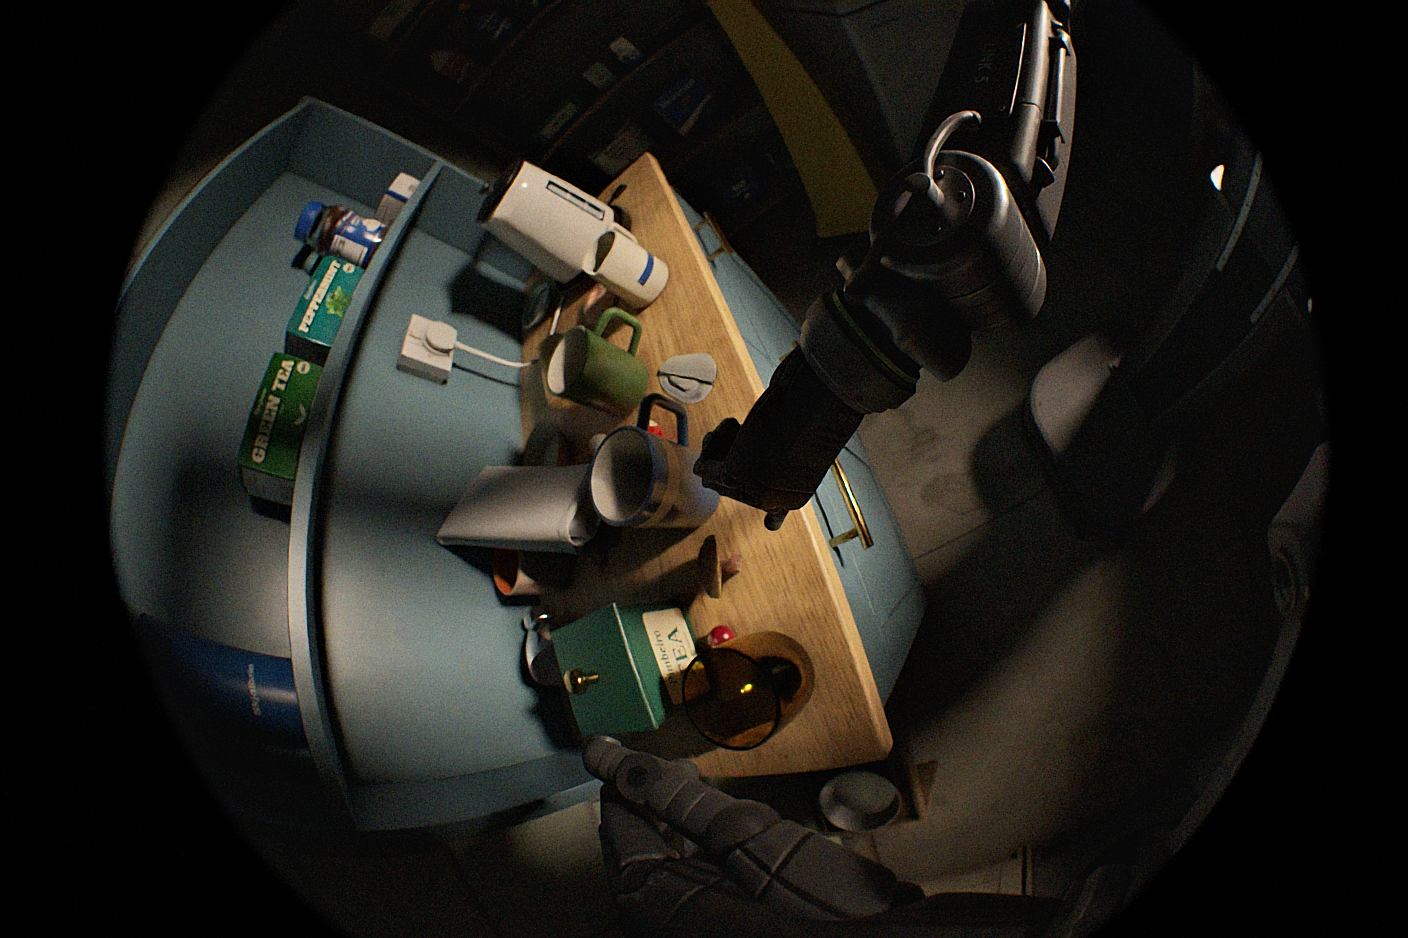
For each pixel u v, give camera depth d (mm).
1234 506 335
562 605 459
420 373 466
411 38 396
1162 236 549
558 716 408
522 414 624
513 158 939
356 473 335
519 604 460
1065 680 632
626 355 423
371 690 235
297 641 127
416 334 447
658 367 444
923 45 651
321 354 273
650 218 541
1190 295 221
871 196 1040
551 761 331
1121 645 547
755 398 360
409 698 268
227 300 171
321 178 320
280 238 257
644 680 259
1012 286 112
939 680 862
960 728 774
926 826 690
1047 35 53
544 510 354
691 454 336
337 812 70
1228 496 362
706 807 59
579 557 456
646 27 856
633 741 349
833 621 273
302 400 224
